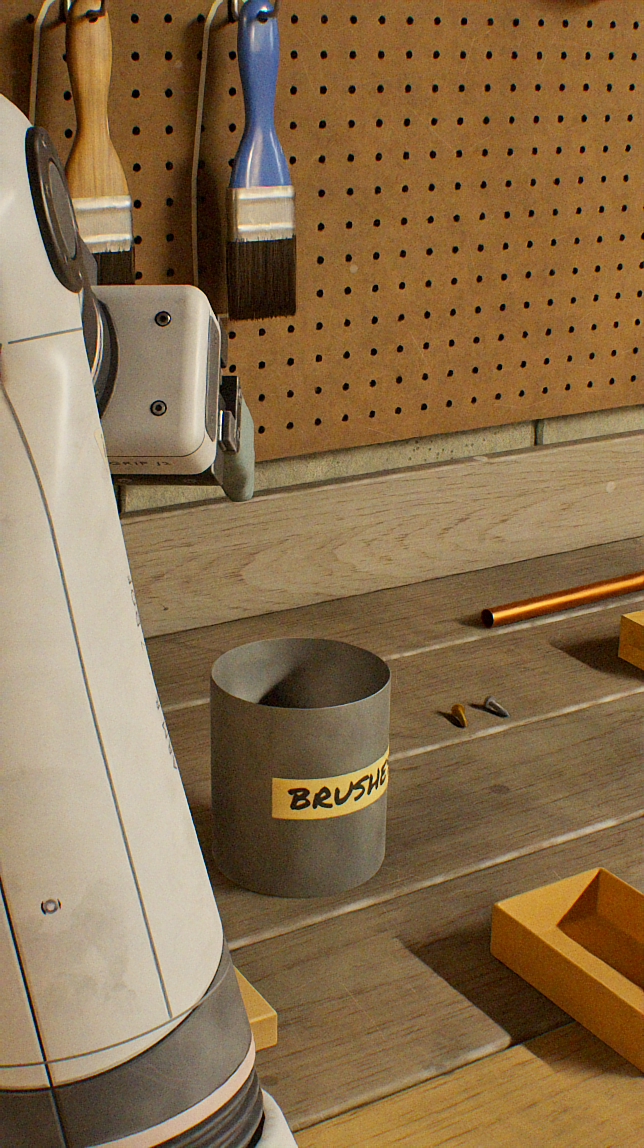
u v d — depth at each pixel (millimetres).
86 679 334
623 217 1348
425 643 1223
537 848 932
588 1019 759
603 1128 693
